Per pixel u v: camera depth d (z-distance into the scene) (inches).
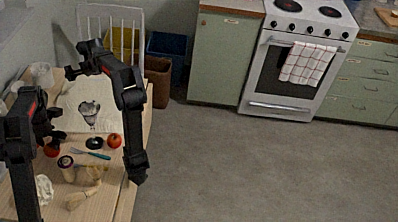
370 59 82.45
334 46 78.99
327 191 83.46
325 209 79.48
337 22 75.88
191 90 93.81
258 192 80.94
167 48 108.77
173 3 99.19
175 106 99.61
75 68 98.18
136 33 105.65
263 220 75.51
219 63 86.50
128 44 108.48
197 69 88.35
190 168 83.80
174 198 77.01
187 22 103.55
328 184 85.12
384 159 93.91
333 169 89.01
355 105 94.00
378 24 78.35
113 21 104.74
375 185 86.58
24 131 31.40
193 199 77.42
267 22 75.93
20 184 32.20
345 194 83.38
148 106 61.02
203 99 96.00
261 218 75.83
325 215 78.25
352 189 84.79
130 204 51.67
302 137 96.51
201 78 90.47
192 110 99.24
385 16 80.63
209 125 95.56
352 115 96.92
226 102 96.30
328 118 102.13
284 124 99.60
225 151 89.22
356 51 81.07
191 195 78.14
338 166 89.99
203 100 96.29
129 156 42.07
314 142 95.60
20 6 63.72
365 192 84.53
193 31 105.75
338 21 76.34
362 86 88.86
